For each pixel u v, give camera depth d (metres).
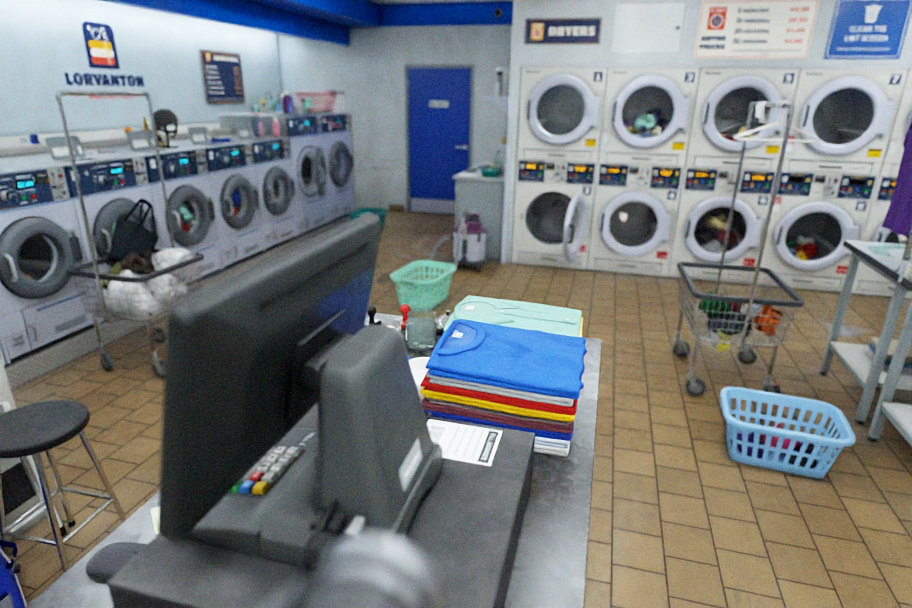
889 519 2.470
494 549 0.709
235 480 0.604
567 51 5.263
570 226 5.148
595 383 1.358
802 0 4.670
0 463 2.194
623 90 5.215
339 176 7.195
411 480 0.724
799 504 2.552
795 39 4.772
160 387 3.458
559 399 1.042
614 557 2.241
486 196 5.972
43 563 2.167
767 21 4.781
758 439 2.730
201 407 0.518
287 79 8.456
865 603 2.055
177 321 0.471
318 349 0.693
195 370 0.494
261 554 0.689
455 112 7.973
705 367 3.835
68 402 2.095
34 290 3.441
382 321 1.703
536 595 0.780
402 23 7.755
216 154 4.975
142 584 0.651
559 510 0.940
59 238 3.564
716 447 2.958
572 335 1.362
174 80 6.456
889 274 2.935
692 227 5.462
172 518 0.558
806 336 4.365
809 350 4.122
